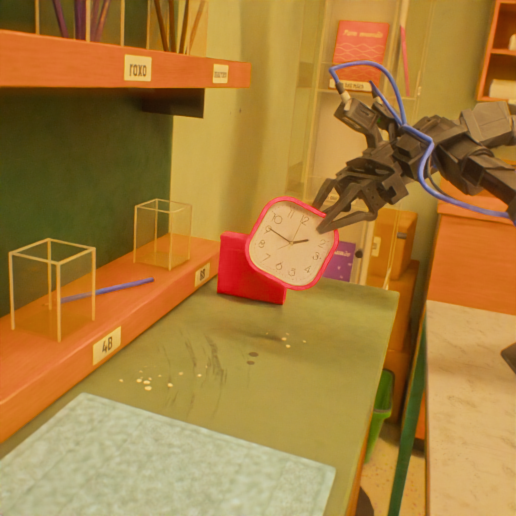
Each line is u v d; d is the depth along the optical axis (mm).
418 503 1753
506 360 981
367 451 1882
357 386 679
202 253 1000
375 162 734
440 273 1760
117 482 485
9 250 690
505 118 850
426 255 2333
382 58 1199
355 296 961
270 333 796
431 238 2310
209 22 1167
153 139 985
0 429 512
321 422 601
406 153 748
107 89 827
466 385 895
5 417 516
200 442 546
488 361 981
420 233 2319
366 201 726
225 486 491
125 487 480
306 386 669
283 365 712
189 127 1162
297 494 489
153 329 777
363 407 636
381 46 1201
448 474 684
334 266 1352
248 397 635
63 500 460
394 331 2053
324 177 1332
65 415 567
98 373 657
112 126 856
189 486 487
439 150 735
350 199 718
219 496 479
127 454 520
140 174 963
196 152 1218
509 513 630
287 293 948
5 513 442
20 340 644
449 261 1742
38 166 713
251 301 901
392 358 2078
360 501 1690
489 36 1855
